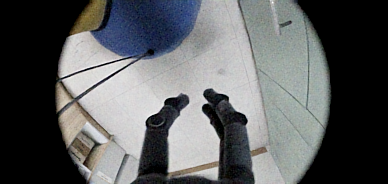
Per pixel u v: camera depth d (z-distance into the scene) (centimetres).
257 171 99.8
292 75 34.0
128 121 95.6
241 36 63.7
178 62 71.2
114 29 45.2
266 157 105.5
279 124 59.9
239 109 89.4
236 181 8.0
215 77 76.2
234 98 84.4
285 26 27.9
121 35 46.6
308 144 35.6
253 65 72.1
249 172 8.6
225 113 14.6
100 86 79.0
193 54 68.8
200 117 93.3
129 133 103.0
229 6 56.4
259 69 60.7
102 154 87.2
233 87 79.9
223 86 79.5
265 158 105.2
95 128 90.5
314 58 22.4
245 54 68.8
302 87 31.0
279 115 55.9
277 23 25.1
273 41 36.9
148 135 12.5
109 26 44.5
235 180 8.1
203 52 68.3
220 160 13.0
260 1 33.2
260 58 53.3
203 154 118.6
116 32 45.9
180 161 125.3
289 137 51.7
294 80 33.8
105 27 44.6
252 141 109.2
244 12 48.0
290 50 30.3
